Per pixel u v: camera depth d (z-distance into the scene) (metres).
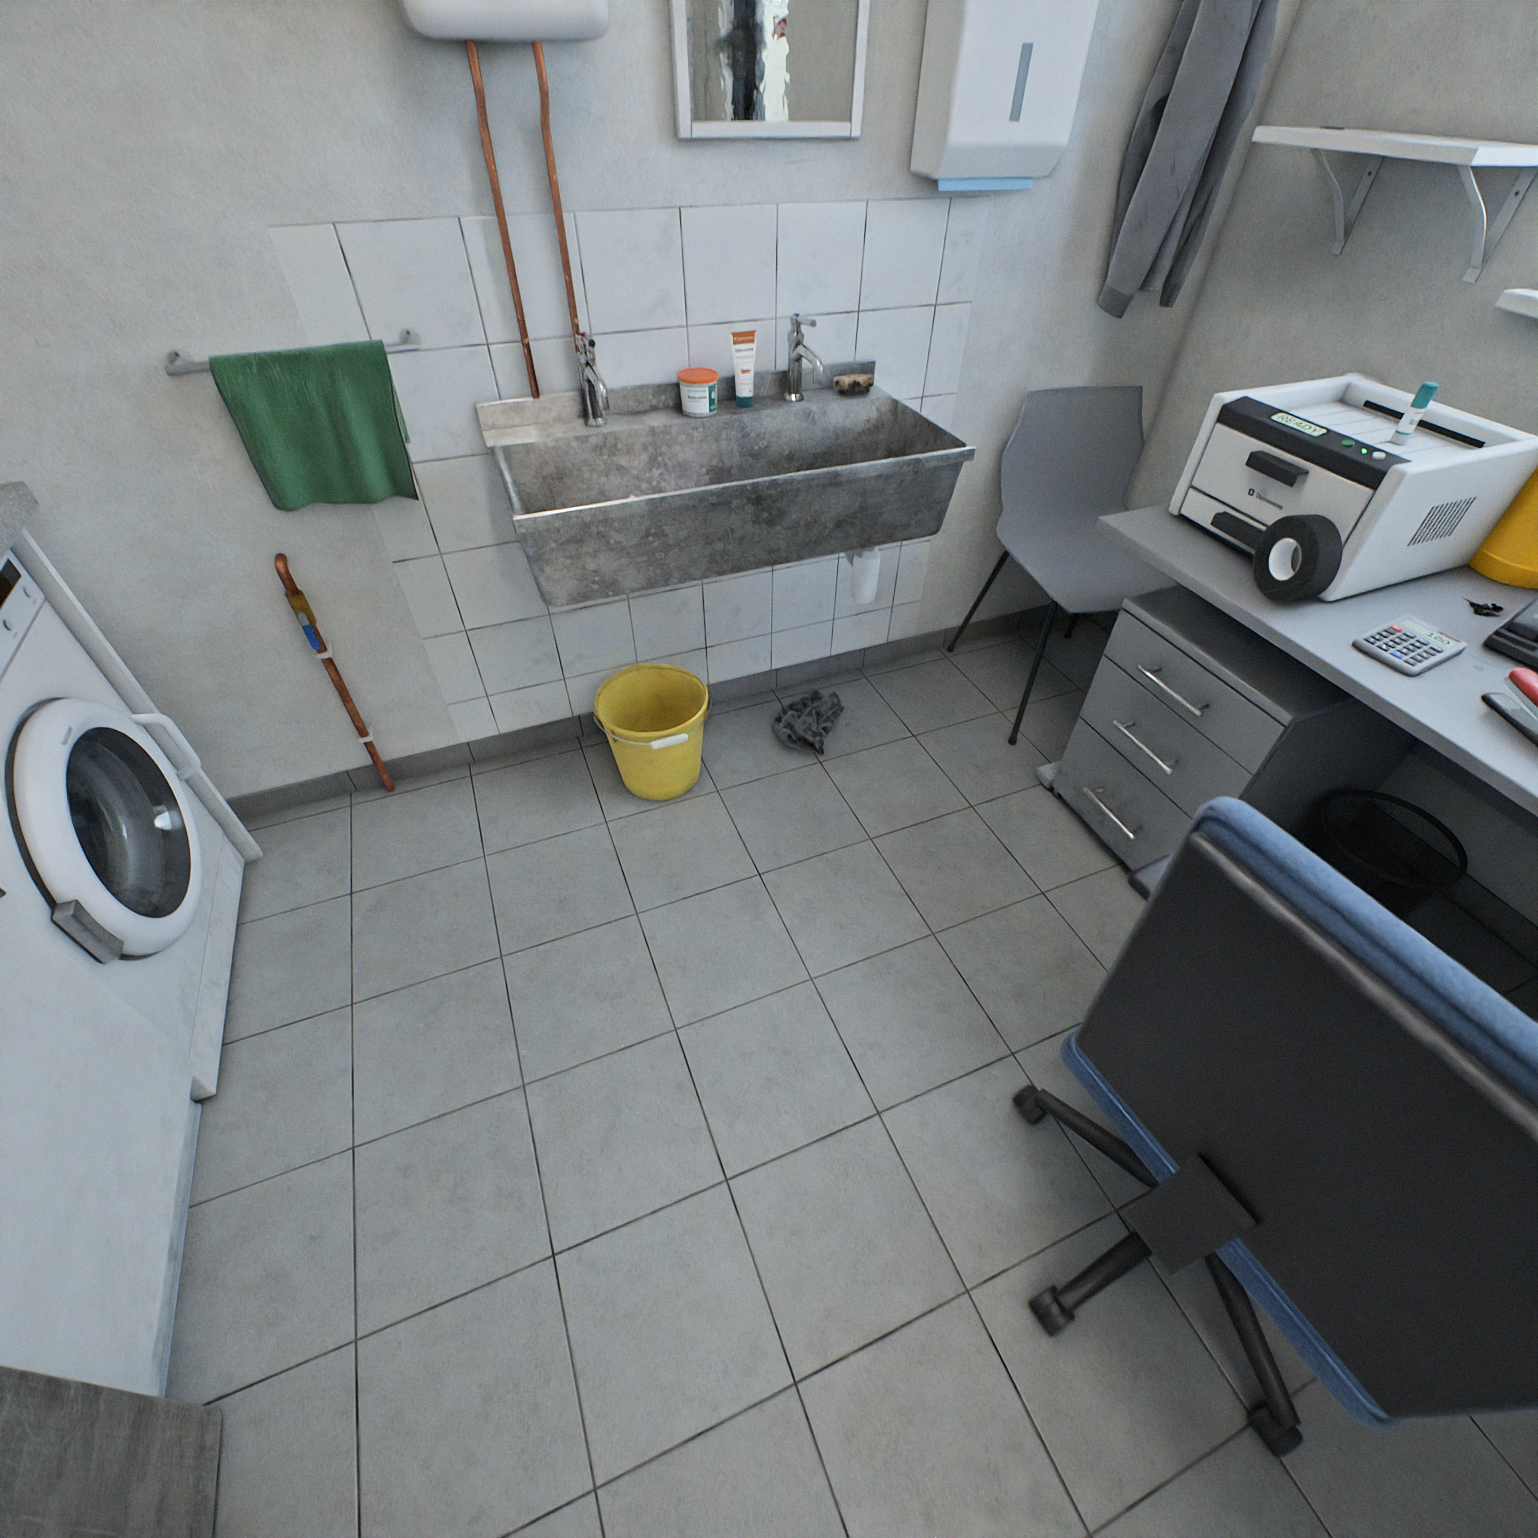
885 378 1.750
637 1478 0.997
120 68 1.007
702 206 1.383
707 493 1.294
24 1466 0.698
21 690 1.117
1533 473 1.244
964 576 2.273
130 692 1.396
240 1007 1.483
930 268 1.621
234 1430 1.022
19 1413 0.709
